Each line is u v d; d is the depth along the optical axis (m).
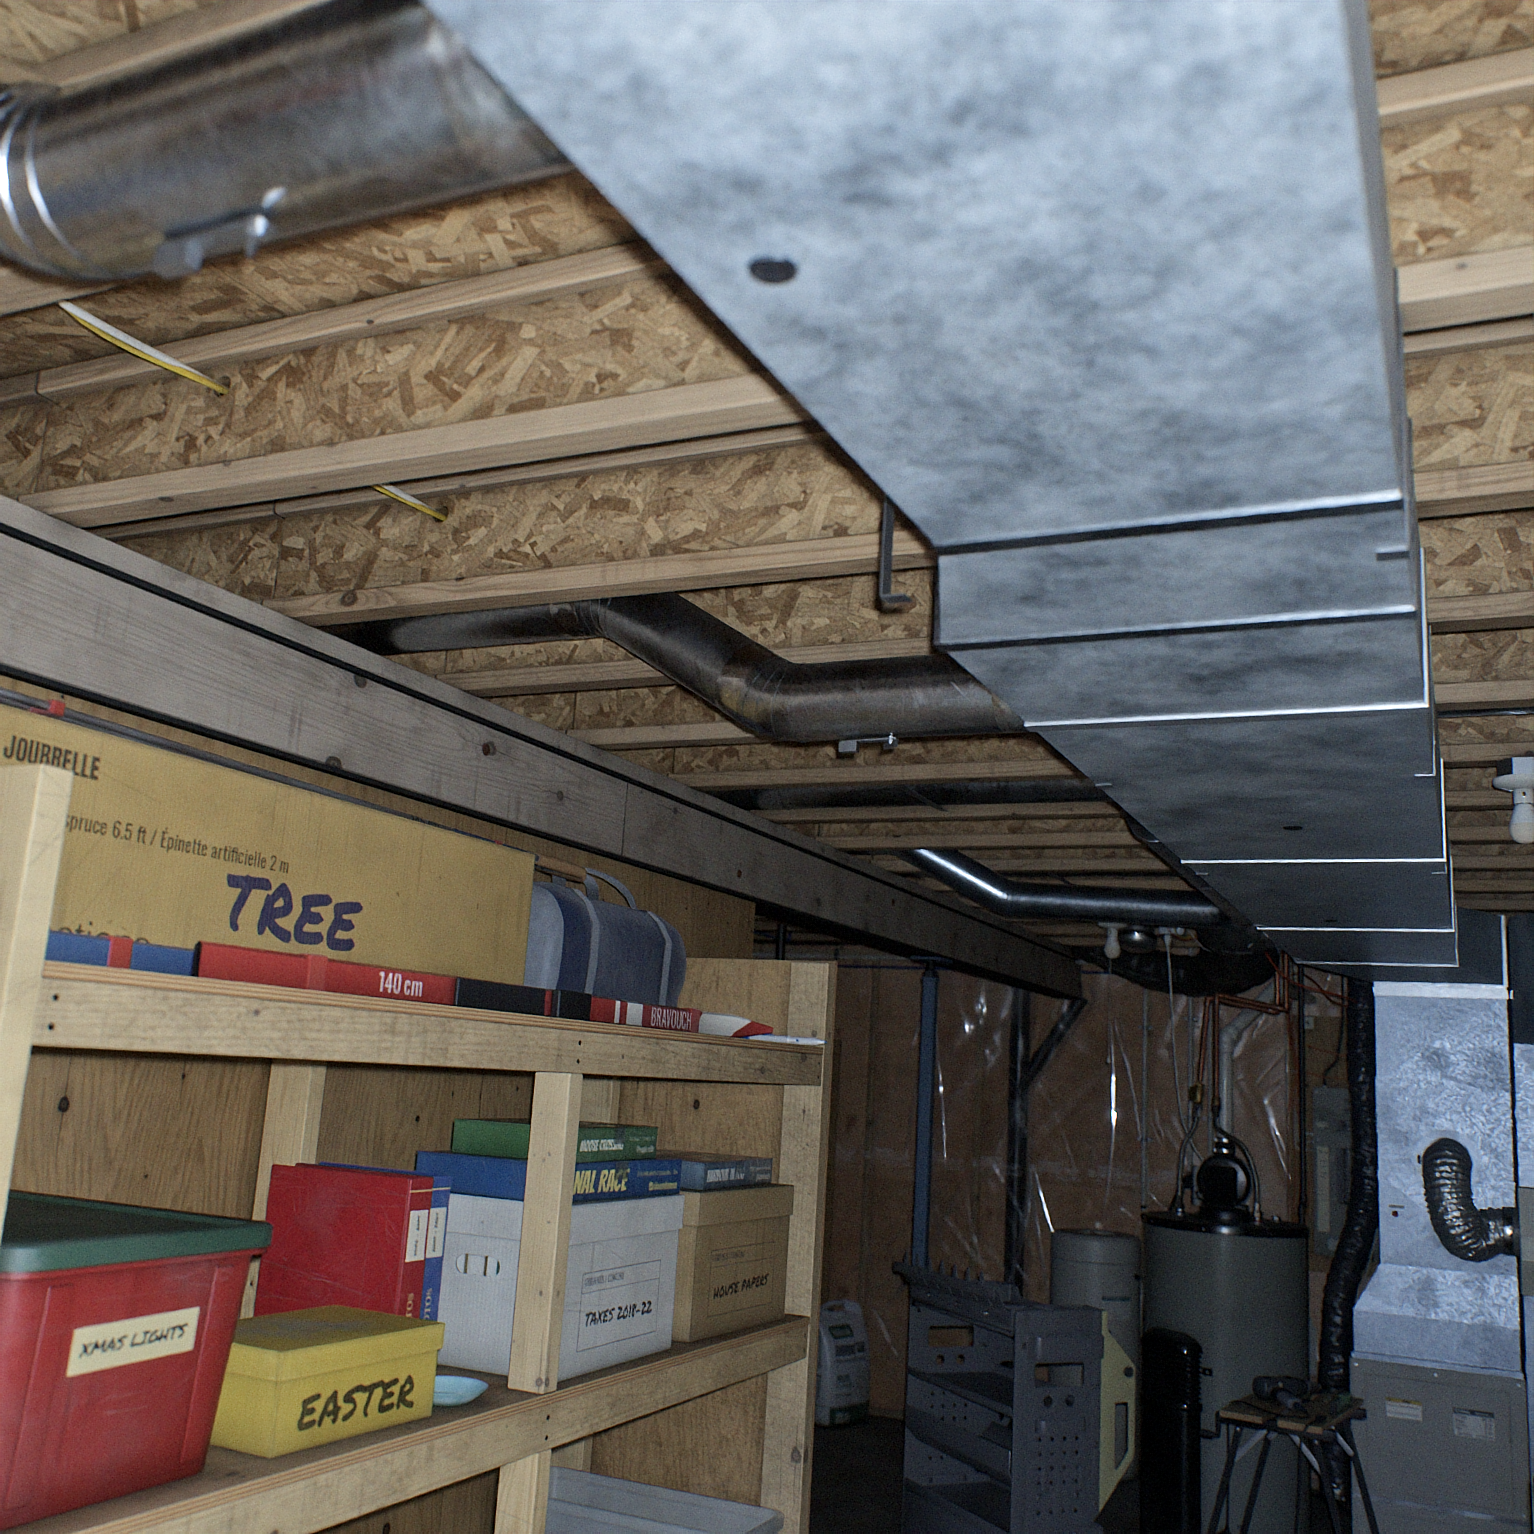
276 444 1.971
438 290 1.863
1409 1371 4.916
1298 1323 5.259
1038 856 4.926
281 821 2.083
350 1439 1.826
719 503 2.235
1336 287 0.906
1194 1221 5.376
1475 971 4.938
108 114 0.963
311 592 2.561
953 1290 4.801
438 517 2.463
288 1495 1.678
